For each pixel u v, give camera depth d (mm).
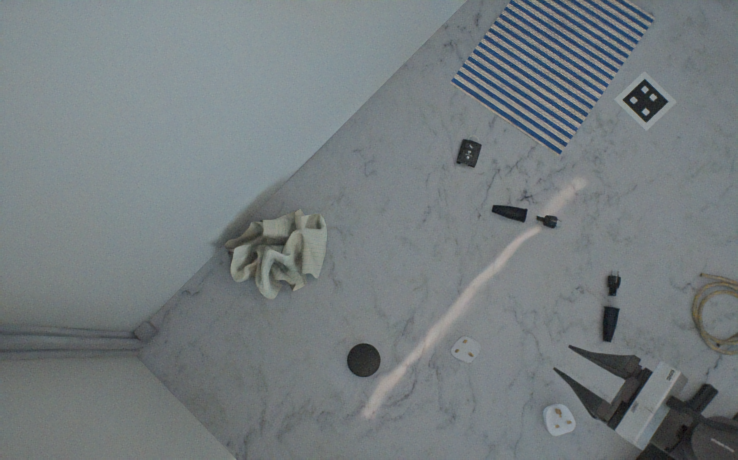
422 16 1161
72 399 819
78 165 638
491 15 1310
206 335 1199
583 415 1172
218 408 1176
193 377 1186
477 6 1314
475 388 1181
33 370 798
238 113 845
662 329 1199
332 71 1005
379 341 1197
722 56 1294
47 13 463
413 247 1227
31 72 494
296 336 1199
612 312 1179
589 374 1185
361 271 1219
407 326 1201
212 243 1167
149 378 1145
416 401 1177
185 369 1189
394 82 1286
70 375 877
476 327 1201
